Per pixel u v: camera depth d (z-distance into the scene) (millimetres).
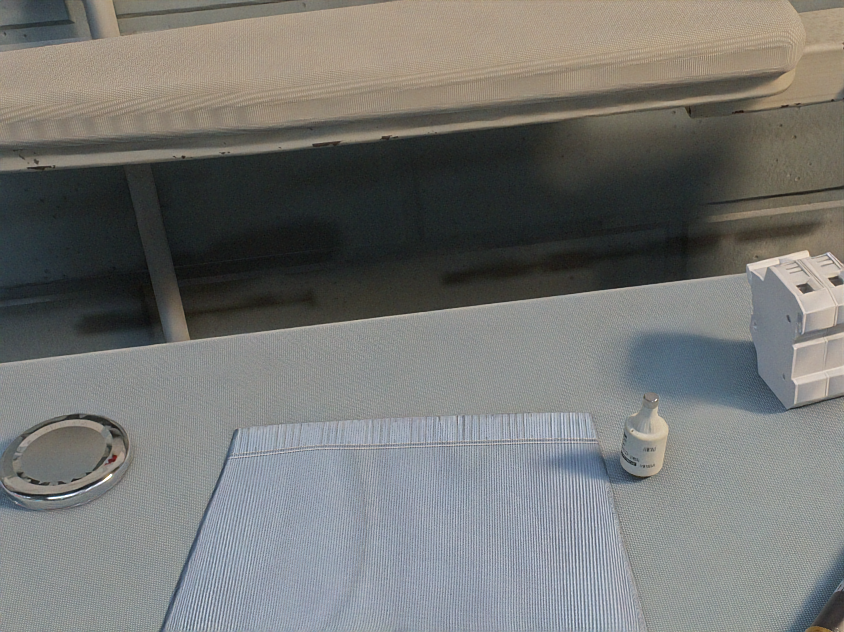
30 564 706
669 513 699
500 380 792
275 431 768
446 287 1075
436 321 842
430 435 755
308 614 660
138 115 797
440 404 779
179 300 1036
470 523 699
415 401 783
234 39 840
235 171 998
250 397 798
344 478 732
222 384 809
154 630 664
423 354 817
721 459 727
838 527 683
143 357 836
